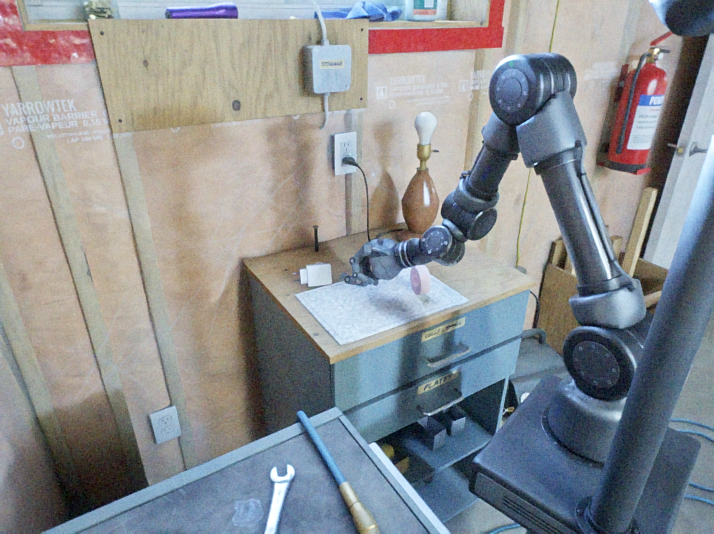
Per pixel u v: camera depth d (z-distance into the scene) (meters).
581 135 0.770
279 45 1.167
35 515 0.991
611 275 0.769
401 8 1.503
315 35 1.203
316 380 1.090
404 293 1.176
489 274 1.273
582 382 0.809
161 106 1.083
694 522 1.608
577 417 0.817
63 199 1.067
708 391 2.168
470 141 1.664
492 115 0.851
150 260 1.221
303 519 0.602
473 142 1.653
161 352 1.337
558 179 0.782
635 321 0.761
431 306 1.125
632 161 1.923
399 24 1.325
